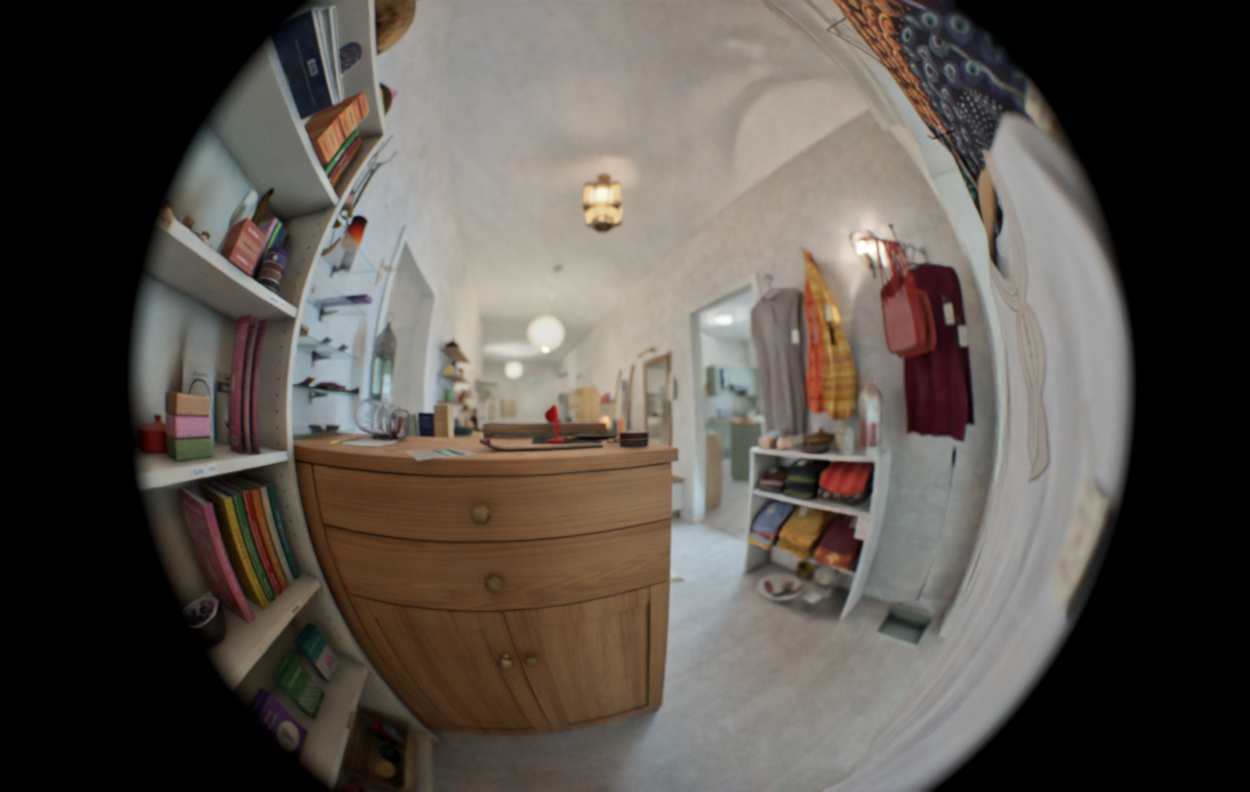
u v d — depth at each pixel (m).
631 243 2.726
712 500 2.802
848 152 0.888
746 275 1.927
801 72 0.554
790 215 1.461
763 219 1.694
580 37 0.519
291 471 0.202
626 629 0.488
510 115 1.005
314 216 0.219
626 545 0.506
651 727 0.400
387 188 0.664
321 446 0.286
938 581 0.443
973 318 0.482
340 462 0.287
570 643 0.429
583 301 4.320
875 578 0.821
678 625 1.037
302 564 0.160
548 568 0.436
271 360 0.188
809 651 0.621
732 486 3.619
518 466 0.439
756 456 1.525
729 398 6.590
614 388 4.560
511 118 1.032
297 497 0.202
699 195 1.932
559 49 0.583
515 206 1.950
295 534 0.172
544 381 9.812
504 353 7.791
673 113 1.112
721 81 0.804
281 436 0.196
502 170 1.492
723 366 6.167
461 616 0.342
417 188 0.966
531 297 4.004
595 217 1.605
